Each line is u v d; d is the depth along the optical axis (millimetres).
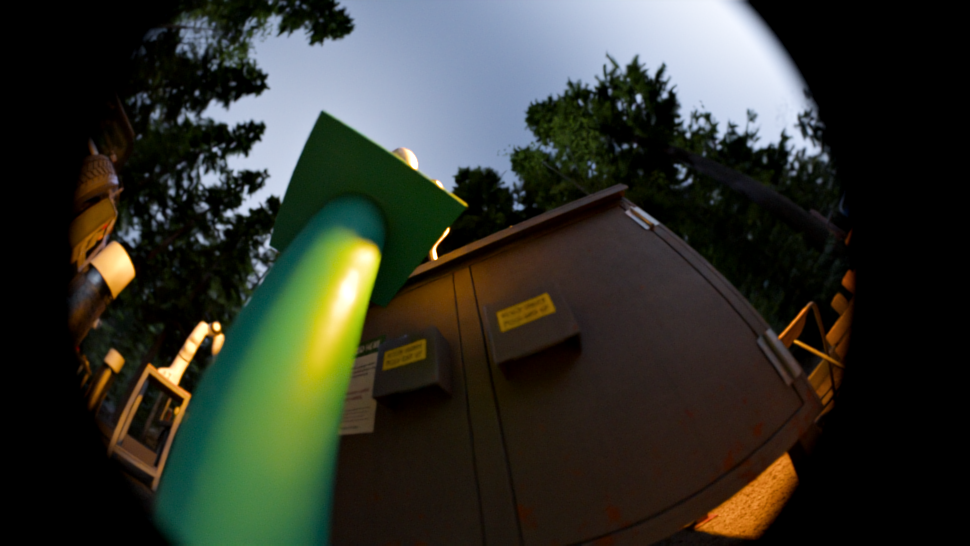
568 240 622
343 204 397
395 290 609
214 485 75
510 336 413
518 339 402
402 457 385
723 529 214
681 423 236
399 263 563
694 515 138
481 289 631
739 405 194
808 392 115
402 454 390
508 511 260
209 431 98
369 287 353
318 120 359
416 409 454
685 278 385
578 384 363
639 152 7550
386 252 543
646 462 228
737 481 130
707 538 229
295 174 411
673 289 386
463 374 475
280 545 76
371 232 398
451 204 490
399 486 343
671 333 335
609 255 524
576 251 581
